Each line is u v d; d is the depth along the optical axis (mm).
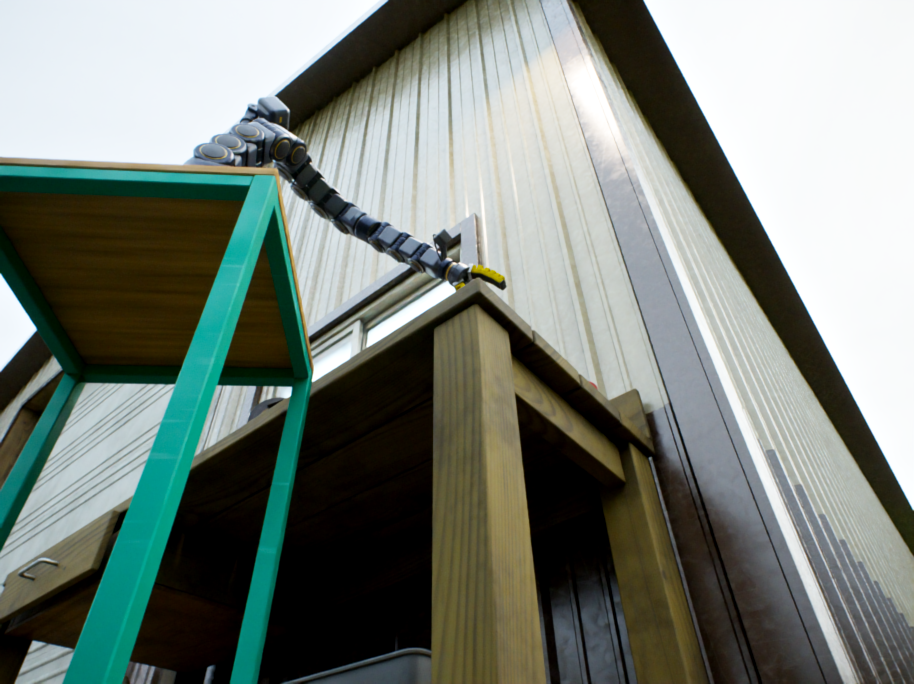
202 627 1534
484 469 726
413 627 1480
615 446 1211
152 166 709
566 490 1308
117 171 700
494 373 860
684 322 1410
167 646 1635
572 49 2512
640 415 1330
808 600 966
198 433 488
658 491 1249
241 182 702
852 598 1431
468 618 628
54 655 3190
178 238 778
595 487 1265
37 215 745
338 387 1066
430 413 1132
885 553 3542
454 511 720
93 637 366
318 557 1585
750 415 1575
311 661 1649
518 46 2908
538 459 1271
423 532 1496
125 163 710
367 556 1589
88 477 4425
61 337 883
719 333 1773
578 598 1245
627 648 1130
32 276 816
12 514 784
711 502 1148
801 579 988
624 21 3729
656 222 1648
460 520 707
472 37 3456
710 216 4831
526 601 666
